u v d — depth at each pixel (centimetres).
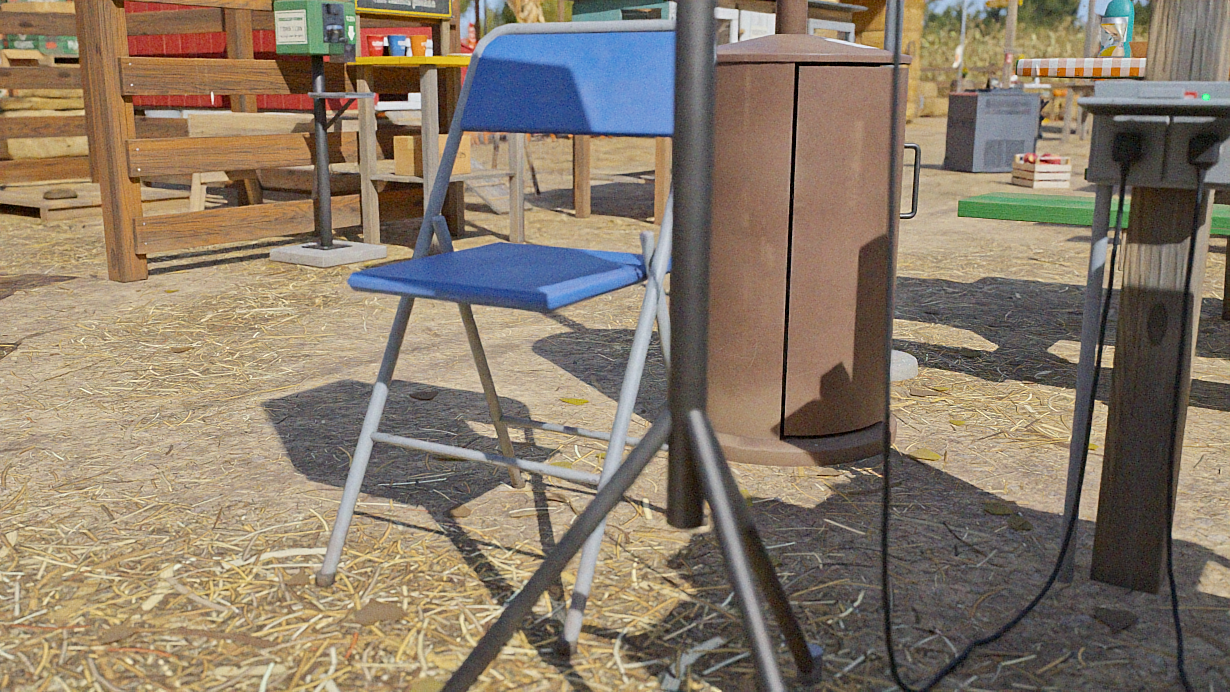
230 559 166.1
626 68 162.6
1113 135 144.0
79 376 268.8
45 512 183.8
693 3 90.7
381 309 350.5
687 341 97.0
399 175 466.5
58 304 355.5
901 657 138.7
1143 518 155.2
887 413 111.0
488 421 234.7
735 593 93.3
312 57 430.2
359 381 265.7
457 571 162.4
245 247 480.9
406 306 166.2
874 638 143.4
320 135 436.4
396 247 483.4
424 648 140.2
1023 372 277.6
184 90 400.5
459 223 516.8
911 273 423.7
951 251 480.9
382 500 189.9
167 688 130.6
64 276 405.8
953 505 189.1
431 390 258.2
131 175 388.0
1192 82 137.9
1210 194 147.2
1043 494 194.5
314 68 430.9
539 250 170.0
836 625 146.8
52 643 140.9
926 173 912.4
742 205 201.7
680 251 95.5
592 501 102.4
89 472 202.7
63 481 198.1
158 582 158.3
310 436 224.1
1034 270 432.2
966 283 402.8
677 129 93.6
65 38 1484.4
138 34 657.2
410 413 240.1
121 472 202.8
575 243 498.7
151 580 158.9
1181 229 146.0
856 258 203.9
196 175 564.1
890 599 154.3
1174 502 158.9
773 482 199.6
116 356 288.6
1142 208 148.2
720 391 211.3
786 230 200.2
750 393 208.4
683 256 95.5
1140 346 151.4
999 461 211.5
